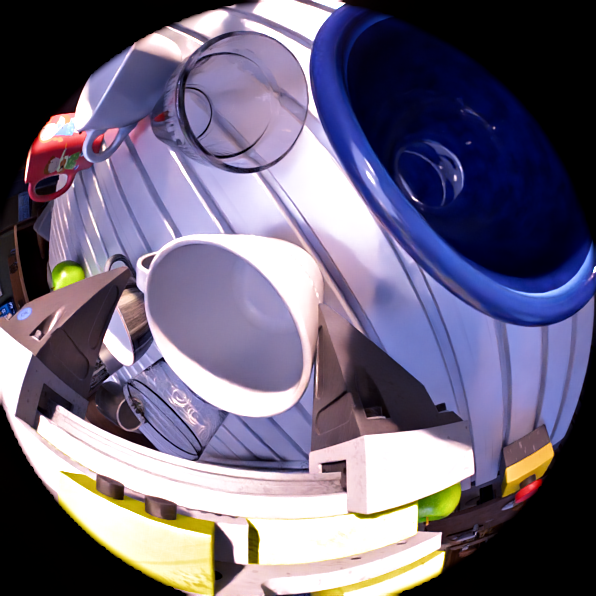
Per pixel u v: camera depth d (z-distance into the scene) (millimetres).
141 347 192
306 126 123
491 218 70
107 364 300
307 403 201
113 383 374
